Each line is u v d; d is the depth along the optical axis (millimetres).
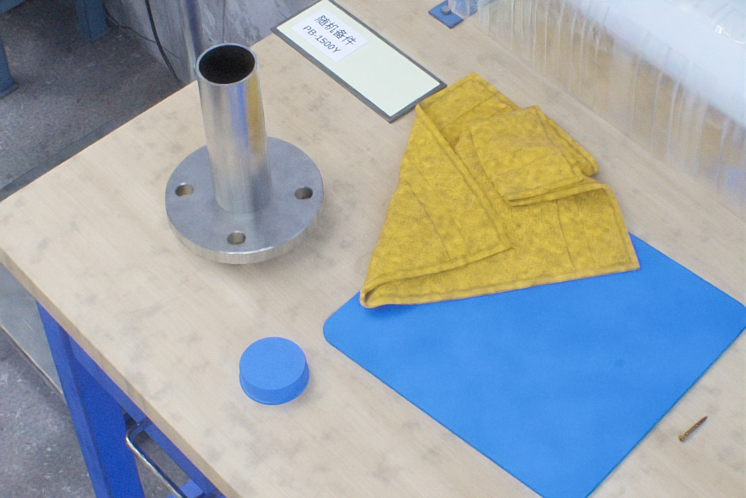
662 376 1594
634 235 1718
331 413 1586
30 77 3067
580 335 1630
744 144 1797
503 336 1633
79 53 3105
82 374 1921
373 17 1949
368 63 1891
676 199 1748
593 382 1593
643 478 1525
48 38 3136
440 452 1553
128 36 3130
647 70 1877
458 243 1693
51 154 2935
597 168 1771
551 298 1662
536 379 1598
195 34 2476
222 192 1691
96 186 1788
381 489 1528
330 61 1896
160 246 1729
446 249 1688
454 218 1713
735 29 1586
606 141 1806
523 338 1631
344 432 1571
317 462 1550
